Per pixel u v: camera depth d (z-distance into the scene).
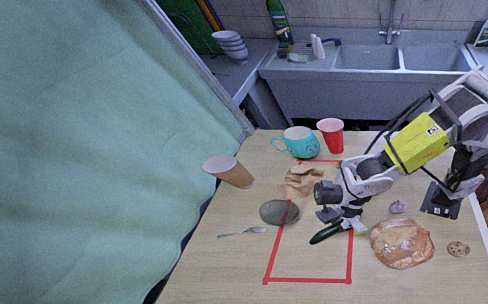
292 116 1.153
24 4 0.236
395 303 0.388
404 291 0.401
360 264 0.429
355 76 0.897
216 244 0.450
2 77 0.226
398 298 0.393
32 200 0.242
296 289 0.400
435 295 0.397
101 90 0.312
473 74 0.170
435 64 1.127
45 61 0.258
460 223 0.488
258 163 0.590
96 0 0.305
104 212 0.310
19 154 0.239
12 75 0.233
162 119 0.402
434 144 0.197
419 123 0.207
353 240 0.460
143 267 0.365
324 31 1.024
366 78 0.905
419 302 0.390
